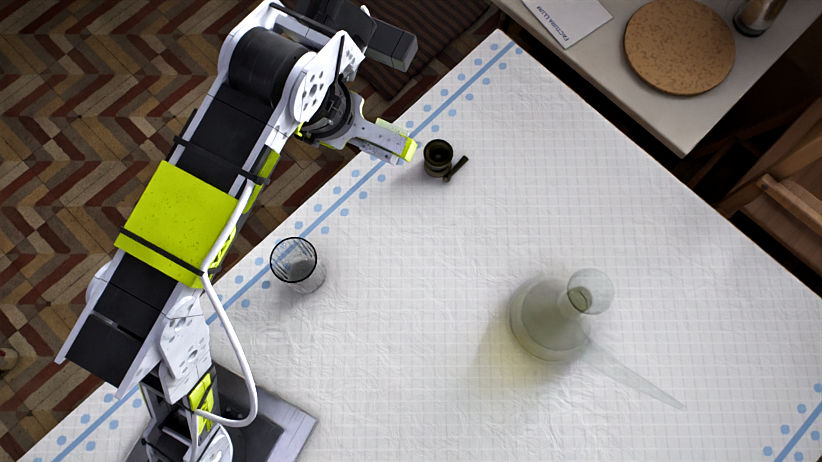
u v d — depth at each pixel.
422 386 0.890
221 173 0.465
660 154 1.805
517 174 0.980
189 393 0.567
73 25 1.912
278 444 0.854
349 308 0.921
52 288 1.688
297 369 0.896
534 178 0.979
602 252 0.946
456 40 1.905
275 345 0.905
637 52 1.065
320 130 0.587
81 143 1.805
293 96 0.463
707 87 1.047
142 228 0.461
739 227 1.746
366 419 0.878
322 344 0.906
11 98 1.843
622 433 0.874
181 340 0.486
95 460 0.861
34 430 1.588
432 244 0.948
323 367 0.897
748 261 0.944
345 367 0.897
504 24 1.239
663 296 0.928
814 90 1.418
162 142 1.807
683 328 0.915
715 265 0.942
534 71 1.030
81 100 1.843
